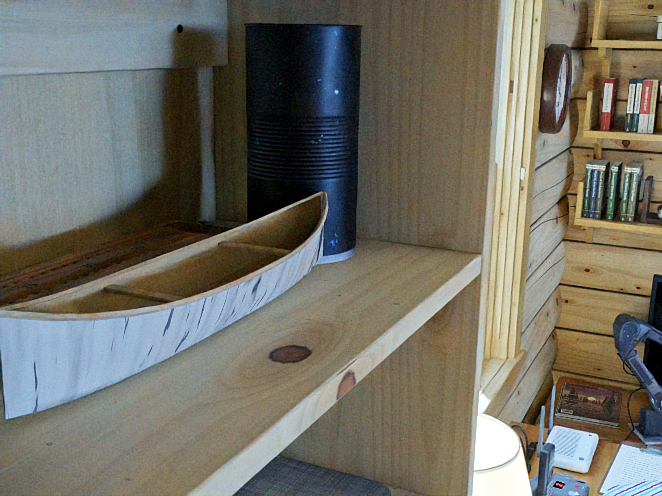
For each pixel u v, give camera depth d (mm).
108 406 426
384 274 670
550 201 2702
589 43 2916
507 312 2306
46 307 433
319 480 842
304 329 542
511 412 2562
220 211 856
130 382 455
